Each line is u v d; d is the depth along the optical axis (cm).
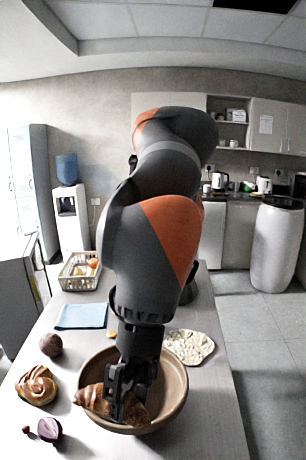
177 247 36.9
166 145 47.4
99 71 245.5
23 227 288.0
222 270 319.9
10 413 59.3
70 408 64.7
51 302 109.0
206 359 85.0
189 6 138.5
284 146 273.2
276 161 311.7
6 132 230.6
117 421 37.1
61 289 118.7
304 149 274.9
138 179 43.9
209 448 57.3
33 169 257.7
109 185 316.4
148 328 38.5
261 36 178.0
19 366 75.4
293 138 268.6
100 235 36.4
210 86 264.2
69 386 71.6
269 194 298.3
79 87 252.5
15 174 255.7
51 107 260.1
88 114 270.6
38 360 79.1
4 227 285.3
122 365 37.1
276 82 261.7
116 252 36.4
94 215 330.2
